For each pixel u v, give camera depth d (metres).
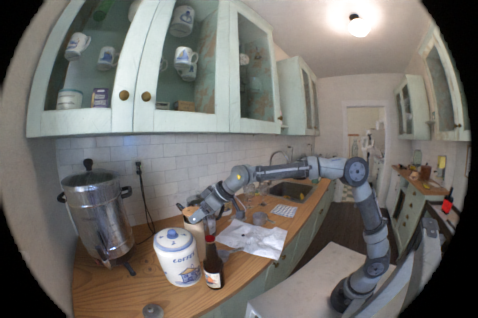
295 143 2.028
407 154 1.320
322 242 1.406
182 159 0.844
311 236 1.257
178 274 0.295
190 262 0.319
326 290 0.266
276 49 1.666
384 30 0.620
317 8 0.820
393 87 1.423
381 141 2.835
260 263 0.435
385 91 1.587
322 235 1.554
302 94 1.393
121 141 0.588
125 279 0.256
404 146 1.377
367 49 1.141
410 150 1.263
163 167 0.759
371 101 1.856
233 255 0.492
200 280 0.345
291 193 1.456
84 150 0.443
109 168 0.542
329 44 1.390
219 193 0.400
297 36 1.403
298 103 1.438
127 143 0.612
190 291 0.289
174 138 0.803
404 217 0.729
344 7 0.651
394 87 1.405
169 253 0.295
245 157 1.243
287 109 1.542
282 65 1.517
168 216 0.771
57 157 0.328
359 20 0.629
